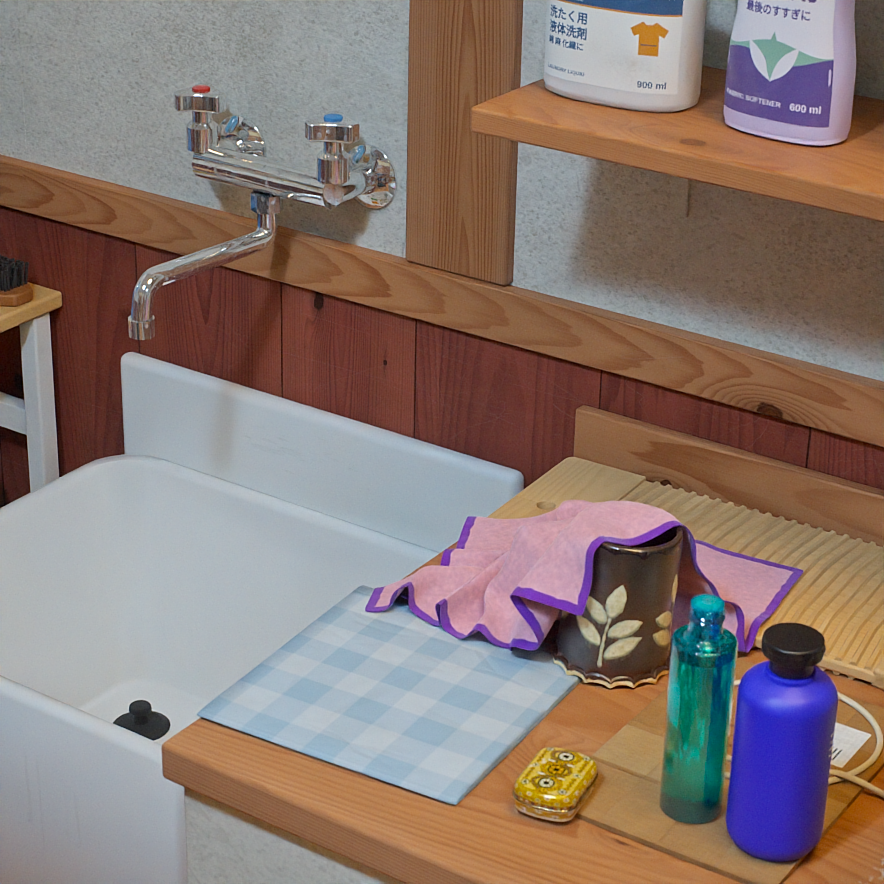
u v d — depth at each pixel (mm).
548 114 1561
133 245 2117
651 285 1801
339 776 1427
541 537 1592
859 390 1703
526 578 1522
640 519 1537
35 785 1784
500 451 1944
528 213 1846
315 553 2060
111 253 2138
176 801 1682
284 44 1933
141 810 1713
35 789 1787
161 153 2064
